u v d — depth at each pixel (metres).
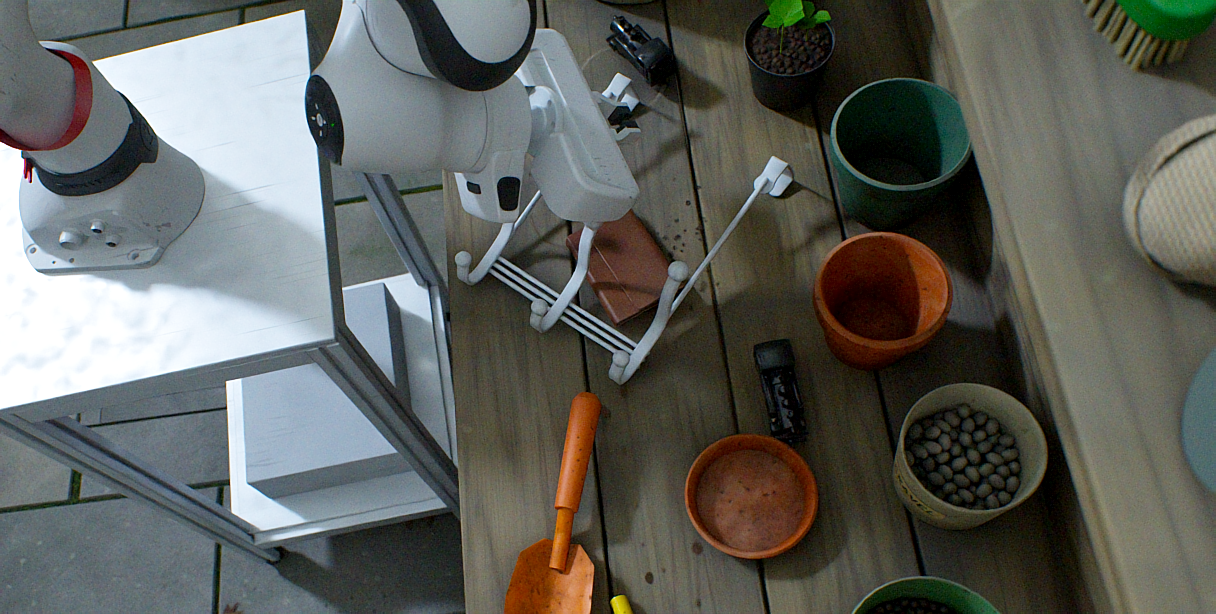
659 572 0.916
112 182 1.078
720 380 0.977
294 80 1.239
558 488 0.926
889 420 0.936
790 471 0.926
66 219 1.119
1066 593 0.853
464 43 0.716
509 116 0.852
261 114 1.227
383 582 1.834
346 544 1.873
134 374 1.115
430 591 1.813
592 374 1.001
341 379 1.190
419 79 0.814
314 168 1.182
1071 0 0.525
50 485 2.024
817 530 0.907
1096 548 0.439
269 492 1.734
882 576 0.882
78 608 1.912
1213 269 0.422
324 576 1.857
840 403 0.948
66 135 0.989
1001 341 0.936
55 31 2.512
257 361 1.119
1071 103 0.503
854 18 1.111
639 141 1.096
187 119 1.243
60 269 1.179
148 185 1.117
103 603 1.908
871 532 0.898
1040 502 0.884
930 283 0.900
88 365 1.130
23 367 1.143
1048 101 0.505
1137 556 0.418
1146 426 0.437
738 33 1.129
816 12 1.033
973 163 0.946
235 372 1.135
